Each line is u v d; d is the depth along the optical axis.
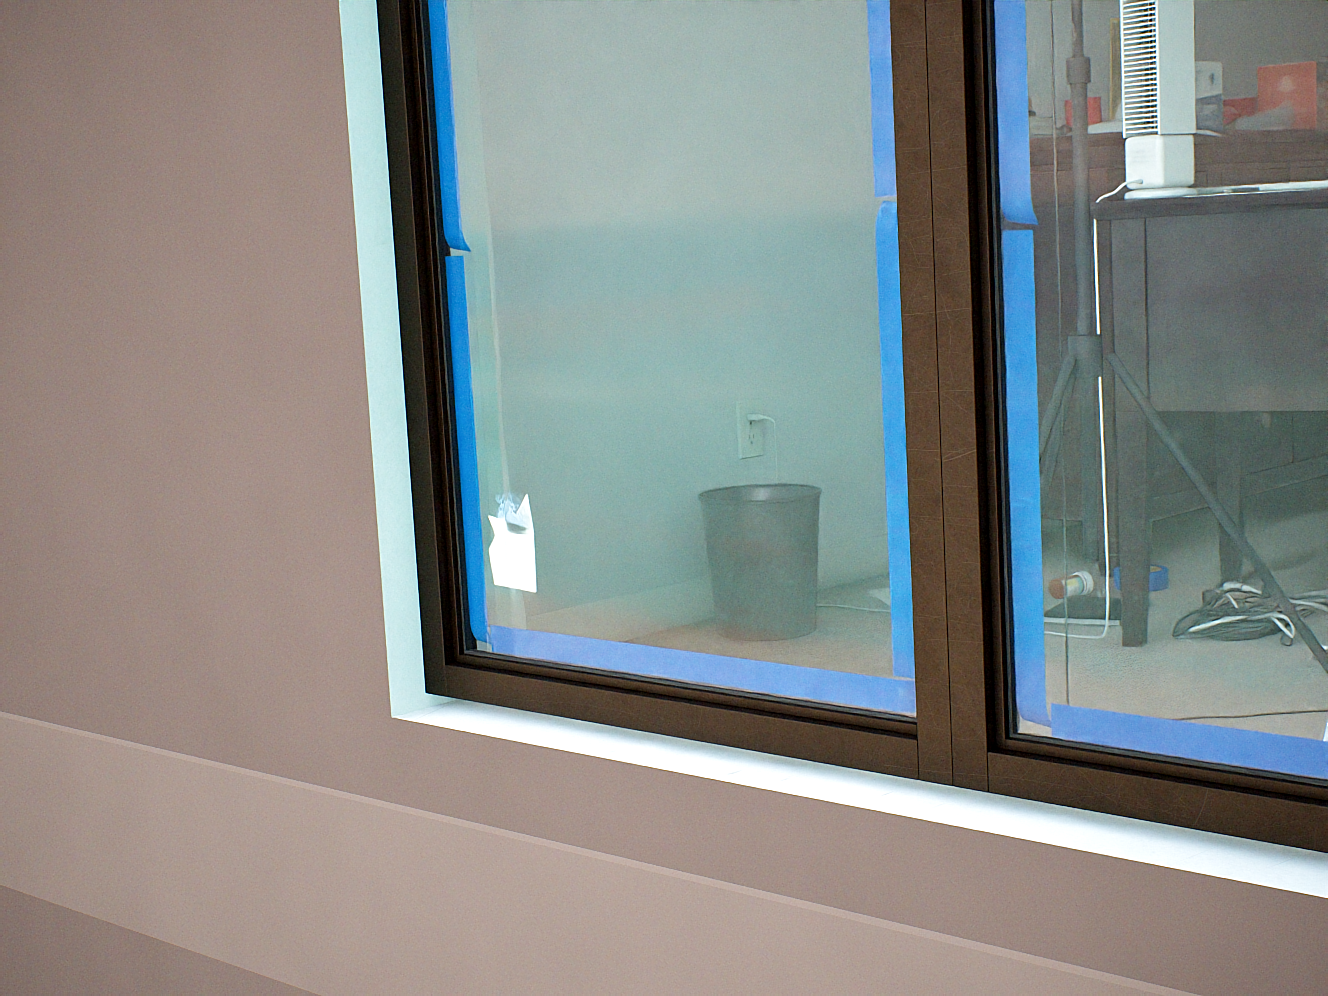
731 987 2.372
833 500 4.255
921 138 2.132
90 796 3.300
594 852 2.524
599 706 2.578
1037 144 4.132
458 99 2.801
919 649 2.222
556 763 2.557
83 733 3.307
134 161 3.013
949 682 2.201
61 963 3.475
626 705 2.545
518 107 3.570
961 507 2.159
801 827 2.292
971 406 2.134
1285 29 5.544
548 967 2.588
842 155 4.217
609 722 2.569
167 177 2.962
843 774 2.364
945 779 2.221
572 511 3.714
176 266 2.976
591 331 3.725
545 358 3.646
